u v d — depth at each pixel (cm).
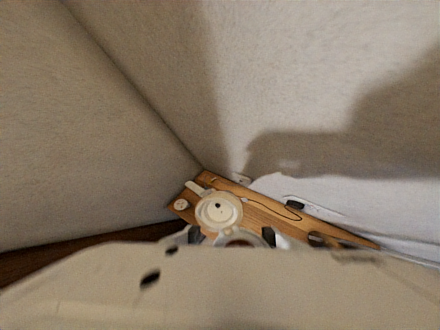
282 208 47.8
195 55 10.7
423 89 6.5
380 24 5.4
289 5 6.1
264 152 20.1
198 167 59.8
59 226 24.9
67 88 15.8
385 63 6.3
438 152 8.7
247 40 8.1
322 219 42.3
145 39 11.7
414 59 5.8
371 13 5.3
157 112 26.3
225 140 22.9
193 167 55.7
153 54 12.8
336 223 38.4
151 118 26.9
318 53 7.1
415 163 10.1
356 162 13.0
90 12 11.9
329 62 7.2
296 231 42.5
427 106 6.9
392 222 20.9
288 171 22.2
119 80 19.2
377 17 5.3
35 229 21.9
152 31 10.6
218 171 53.2
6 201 17.3
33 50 12.7
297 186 26.4
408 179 11.8
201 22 8.4
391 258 5.6
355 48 6.3
